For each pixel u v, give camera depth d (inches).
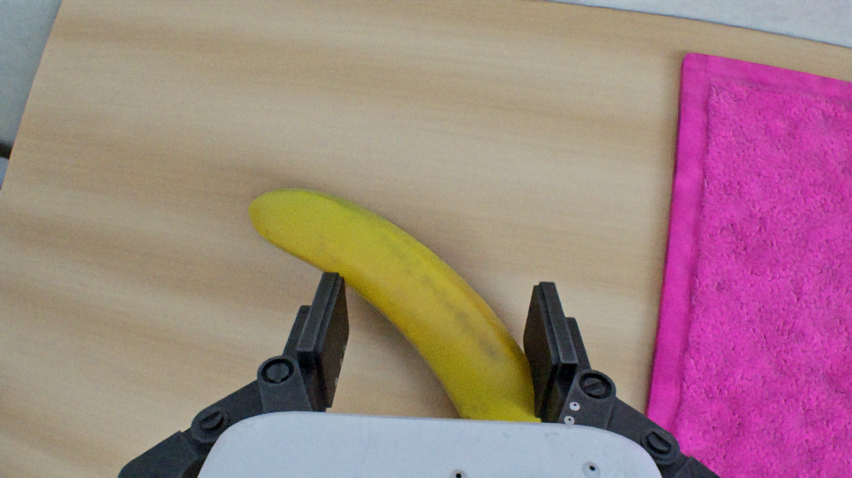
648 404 6.77
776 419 6.45
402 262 6.44
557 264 7.34
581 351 5.67
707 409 6.60
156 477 4.26
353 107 8.14
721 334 6.72
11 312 8.47
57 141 8.88
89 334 8.17
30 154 8.93
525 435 3.83
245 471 3.53
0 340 8.42
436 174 7.78
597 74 7.69
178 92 8.65
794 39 7.37
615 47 7.72
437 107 7.95
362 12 8.40
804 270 6.69
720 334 6.73
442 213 7.68
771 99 7.11
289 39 8.50
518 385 6.02
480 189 7.66
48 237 8.58
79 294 8.31
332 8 8.49
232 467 3.56
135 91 8.79
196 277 8.05
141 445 7.75
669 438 4.55
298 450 3.68
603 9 7.86
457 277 6.63
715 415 6.57
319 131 8.15
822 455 6.28
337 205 6.77
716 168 7.07
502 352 6.12
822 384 6.42
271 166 8.17
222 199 8.20
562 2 8.12
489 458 3.64
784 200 6.87
